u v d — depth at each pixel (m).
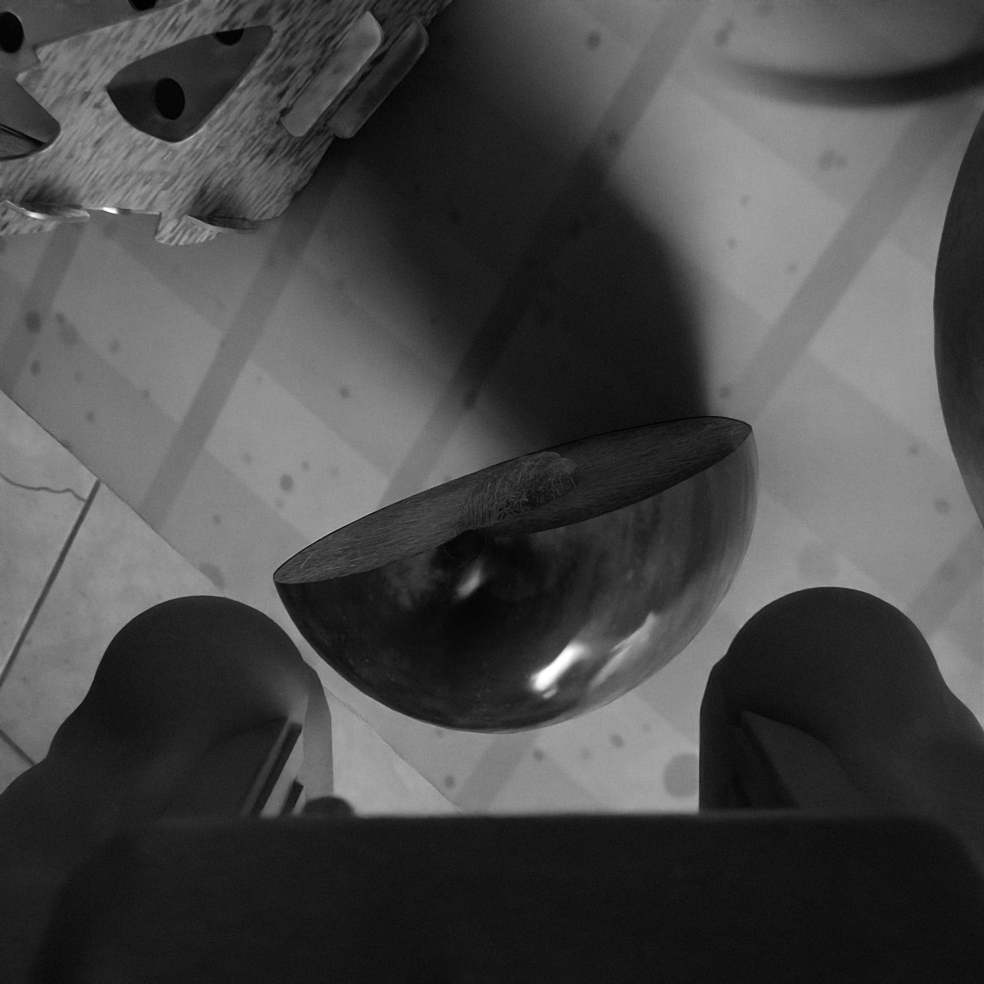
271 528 0.322
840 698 0.160
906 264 0.257
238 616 0.166
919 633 0.167
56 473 1.405
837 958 0.059
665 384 0.279
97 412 0.335
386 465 0.307
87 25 0.294
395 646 0.241
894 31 0.250
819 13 0.255
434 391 0.299
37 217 0.259
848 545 0.270
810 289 0.264
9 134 0.304
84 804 0.152
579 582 0.231
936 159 0.252
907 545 0.266
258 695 0.163
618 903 0.063
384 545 0.253
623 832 0.067
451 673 0.237
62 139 0.255
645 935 0.061
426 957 0.060
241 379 0.318
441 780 0.317
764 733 0.160
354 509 0.312
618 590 0.232
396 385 0.303
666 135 0.270
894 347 0.260
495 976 0.058
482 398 0.295
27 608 1.453
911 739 0.160
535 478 0.248
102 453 0.337
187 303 0.320
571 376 0.286
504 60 0.280
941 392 0.195
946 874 0.064
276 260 0.308
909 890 0.063
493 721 0.240
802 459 0.271
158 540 1.370
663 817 0.069
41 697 1.468
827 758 0.155
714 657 0.285
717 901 0.063
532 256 0.285
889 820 0.068
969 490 0.193
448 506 0.266
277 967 0.059
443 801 1.297
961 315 0.184
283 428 0.316
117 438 0.335
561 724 0.302
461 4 0.281
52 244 0.331
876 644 0.162
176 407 0.326
